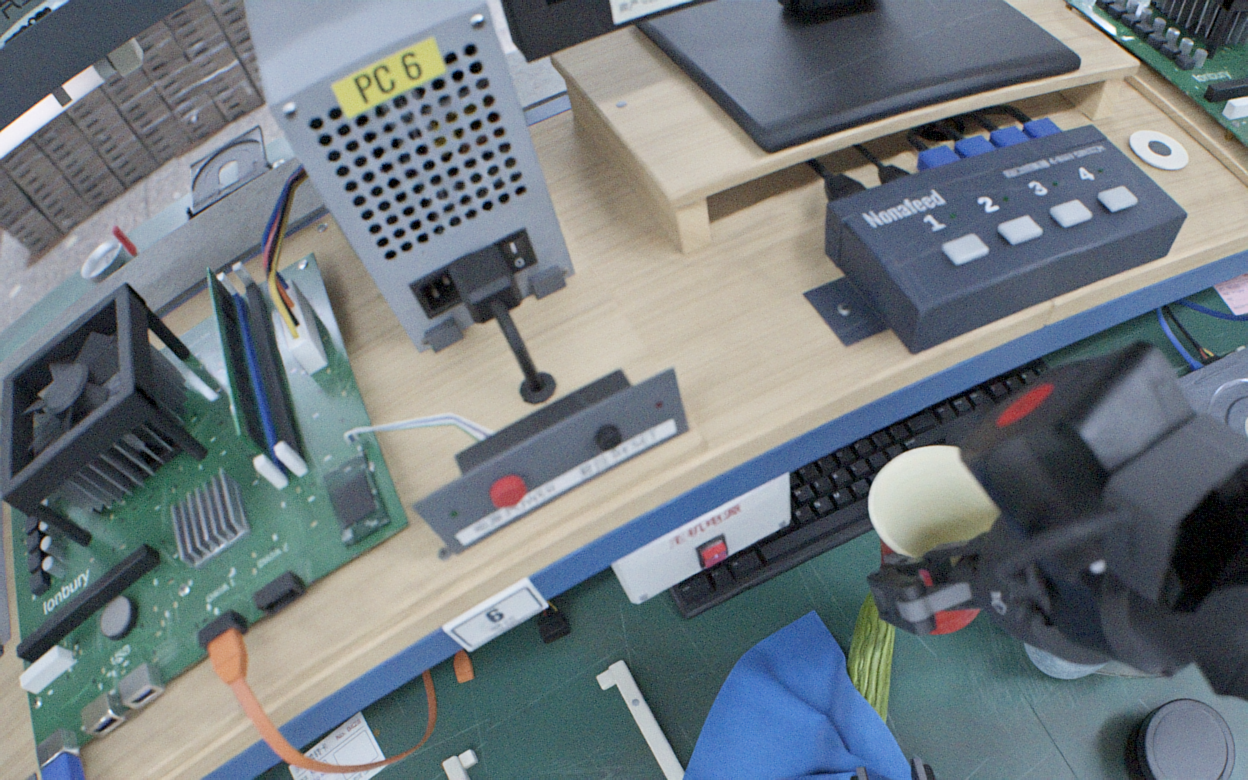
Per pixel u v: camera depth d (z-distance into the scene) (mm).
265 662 301
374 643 313
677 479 336
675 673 674
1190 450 215
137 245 875
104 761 289
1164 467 210
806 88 325
